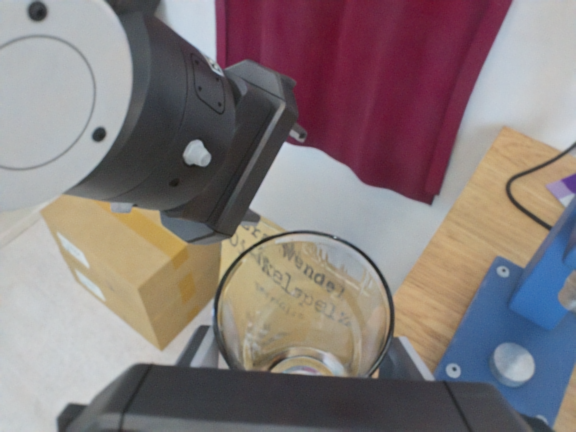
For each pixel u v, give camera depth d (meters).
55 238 1.208
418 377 0.145
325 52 0.696
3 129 0.117
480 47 0.535
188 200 0.243
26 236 1.463
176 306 1.189
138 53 0.177
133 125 0.178
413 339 0.430
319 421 0.101
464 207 0.534
